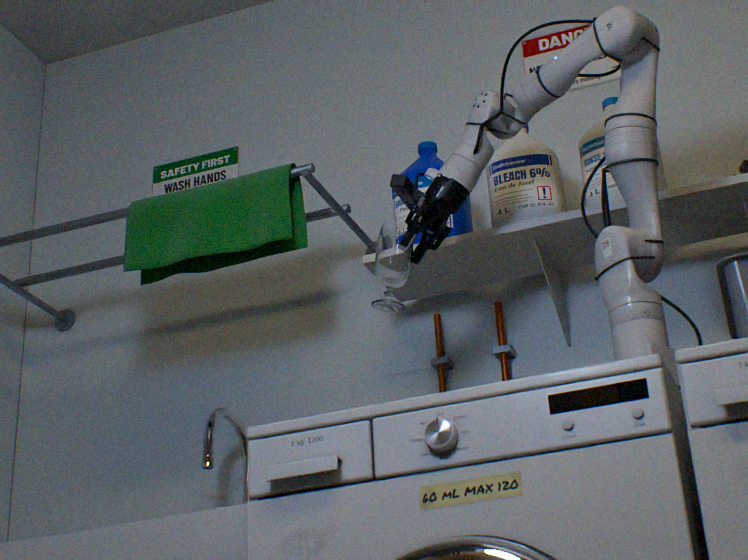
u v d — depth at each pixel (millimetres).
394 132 3302
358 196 3258
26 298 3272
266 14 3626
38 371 3378
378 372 3028
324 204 3284
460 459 2057
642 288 2289
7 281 3198
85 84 3758
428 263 2862
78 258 3491
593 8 3249
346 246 3207
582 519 1952
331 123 3385
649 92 2454
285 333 3162
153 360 3265
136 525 2388
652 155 2403
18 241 3050
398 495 2072
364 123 3347
